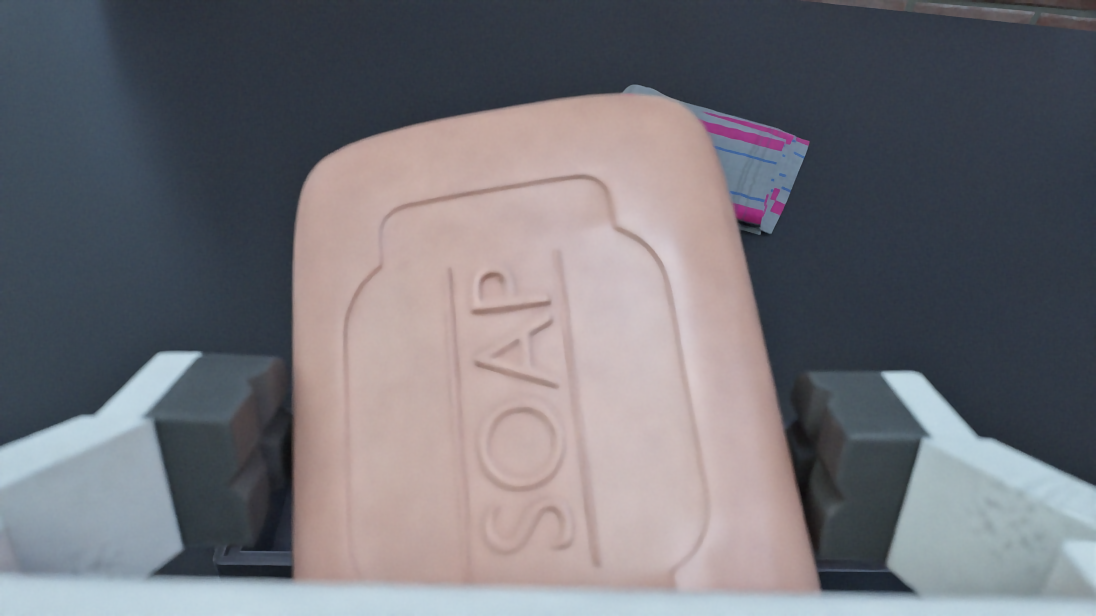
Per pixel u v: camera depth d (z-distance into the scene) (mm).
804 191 518
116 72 559
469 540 83
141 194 444
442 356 91
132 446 78
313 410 93
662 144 99
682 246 93
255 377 89
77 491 74
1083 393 387
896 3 1284
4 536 63
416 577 82
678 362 88
